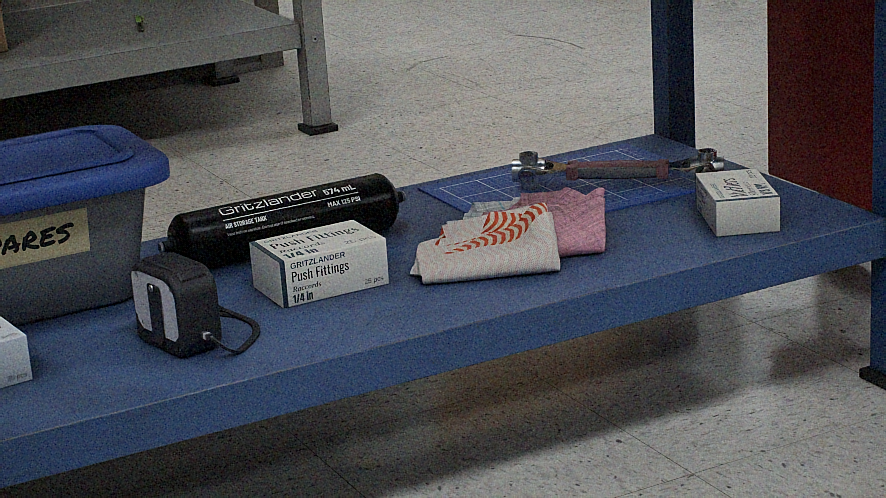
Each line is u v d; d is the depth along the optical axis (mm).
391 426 2059
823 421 2001
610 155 2302
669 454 1947
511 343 1821
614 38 3846
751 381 2115
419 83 3579
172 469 1989
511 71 3625
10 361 1707
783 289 2390
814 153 2344
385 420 2076
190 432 1680
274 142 3233
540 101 3388
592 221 1969
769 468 1901
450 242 1980
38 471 1620
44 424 1623
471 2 4300
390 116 3353
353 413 2100
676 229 2022
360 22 4163
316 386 1730
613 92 3418
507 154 3069
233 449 2028
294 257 1857
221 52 3156
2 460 1601
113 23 3308
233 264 2003
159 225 2818
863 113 2242
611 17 4046
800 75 2337
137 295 1781
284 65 3800
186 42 3122
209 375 1707
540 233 1918
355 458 1986
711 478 1888
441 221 2100
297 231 2009
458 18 4137
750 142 3047
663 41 2336
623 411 2059
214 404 1684
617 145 2342
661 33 2336
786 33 2345
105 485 1961
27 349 1714
